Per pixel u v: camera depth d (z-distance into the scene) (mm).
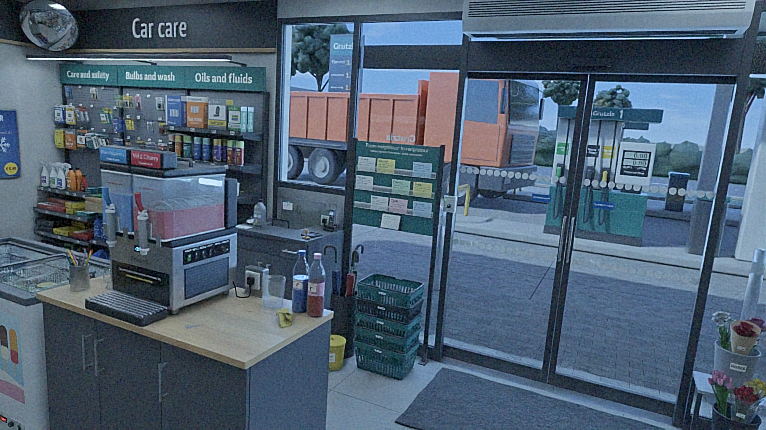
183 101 4319
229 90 4417
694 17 2666
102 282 2569
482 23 3151
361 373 3651
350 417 3096
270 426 2058
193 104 4255
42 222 5248
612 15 2824
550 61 3268
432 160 3637
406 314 3459
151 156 2054
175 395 2061
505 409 3291
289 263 3746
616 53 3096
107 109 4974
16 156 5059
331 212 4026
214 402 1966
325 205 4180
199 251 2270
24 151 5133
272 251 3827
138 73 4816
